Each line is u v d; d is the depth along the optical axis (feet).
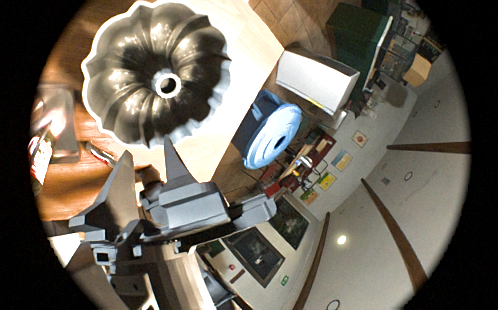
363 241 5.747
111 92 0.519
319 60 3.671
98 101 0.409
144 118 0.806
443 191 2.115
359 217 8.537
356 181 14.378
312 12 3.642
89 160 0.628
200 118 0.977
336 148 16.071
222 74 0.853
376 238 4.879
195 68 0.869
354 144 14.630
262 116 2.497
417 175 4.613
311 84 4.133
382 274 2.626
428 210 2.548
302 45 4.787
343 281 4.212
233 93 1.319
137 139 0.664
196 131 0.924
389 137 11.763
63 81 0.267
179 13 0.430
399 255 2.603
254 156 2.809
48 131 0.276
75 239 0.792
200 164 1.702
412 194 4.267
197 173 1.779
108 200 0.209
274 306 5.313
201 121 0.965
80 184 0.613
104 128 0.447
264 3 2.576
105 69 0.405
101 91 0.441
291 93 6.901
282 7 2.932
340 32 4.440
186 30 0.605
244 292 5.739
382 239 4.369
